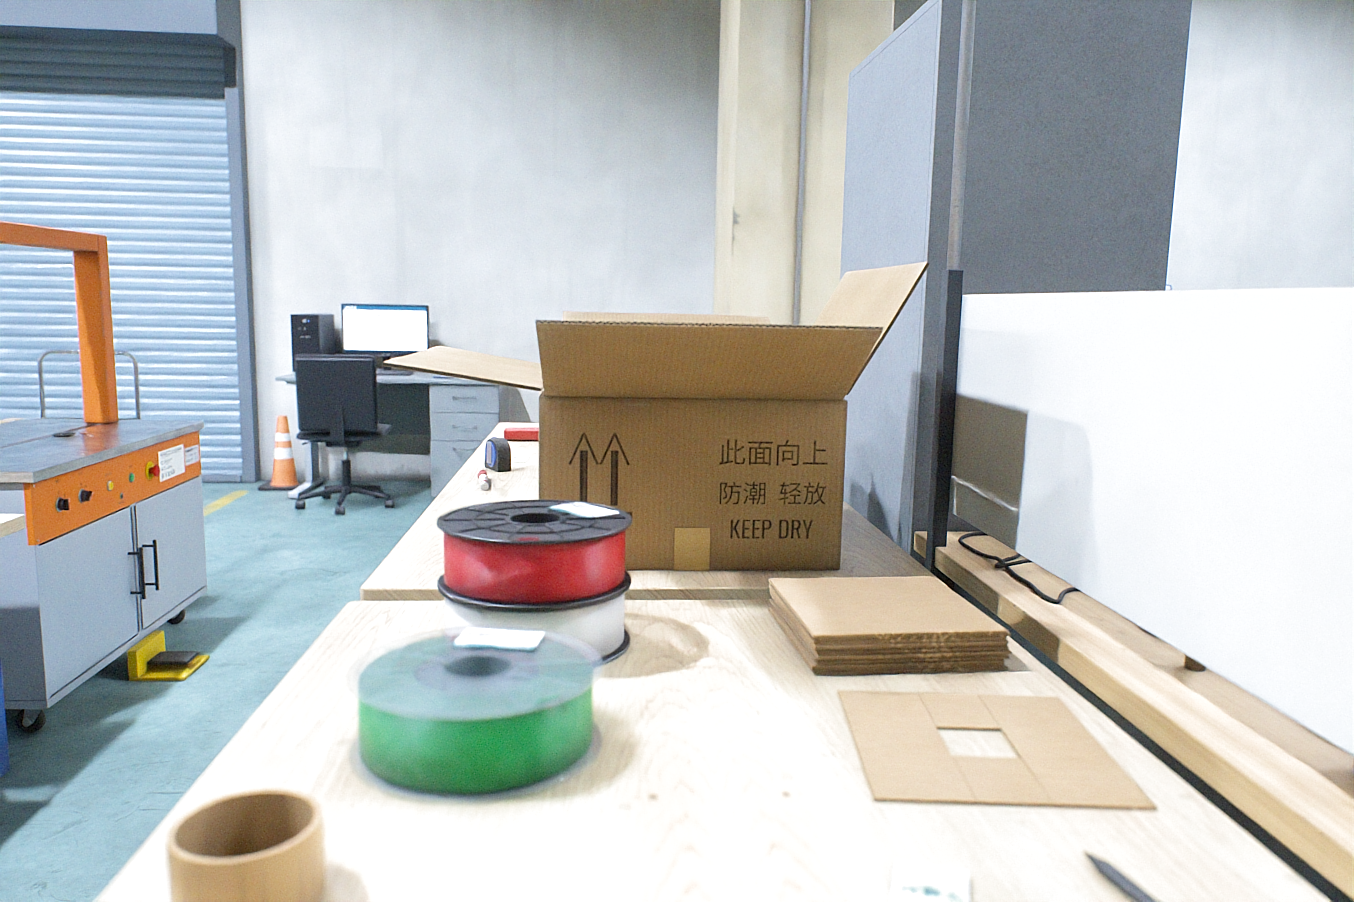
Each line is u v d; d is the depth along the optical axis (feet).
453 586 3.206
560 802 2.343
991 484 4.873
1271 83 22.005
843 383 4.157
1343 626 2.561
